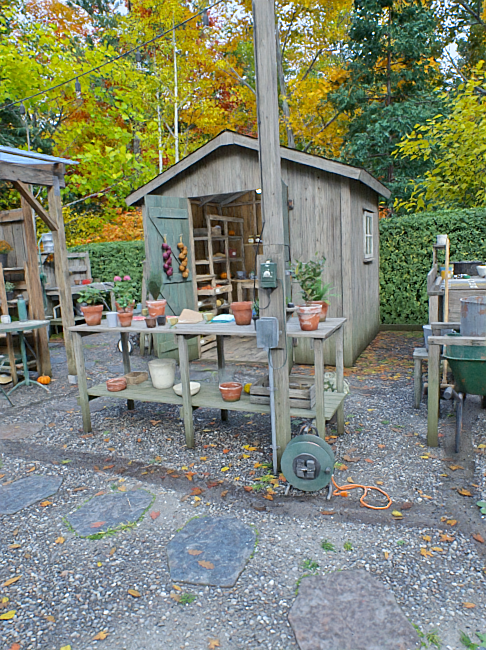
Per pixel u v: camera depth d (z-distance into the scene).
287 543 1.994
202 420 3.543
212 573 1.824
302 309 2.592
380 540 1.984
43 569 1.913
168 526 2.170
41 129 21.065
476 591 1.662
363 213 5.332
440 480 2.458
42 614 1.668
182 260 5.215
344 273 4.686
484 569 1.761
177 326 3.070
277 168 2.390
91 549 2.031
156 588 1.772
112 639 1.536
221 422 3.476
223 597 1.707
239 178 5.004
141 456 2.958
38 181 4.326
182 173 5.281
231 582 1.769
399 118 13.356
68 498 2.484
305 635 1.507
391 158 14.341
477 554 1.864
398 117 14.189
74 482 2.657
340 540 1.998
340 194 4.588
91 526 2.192
